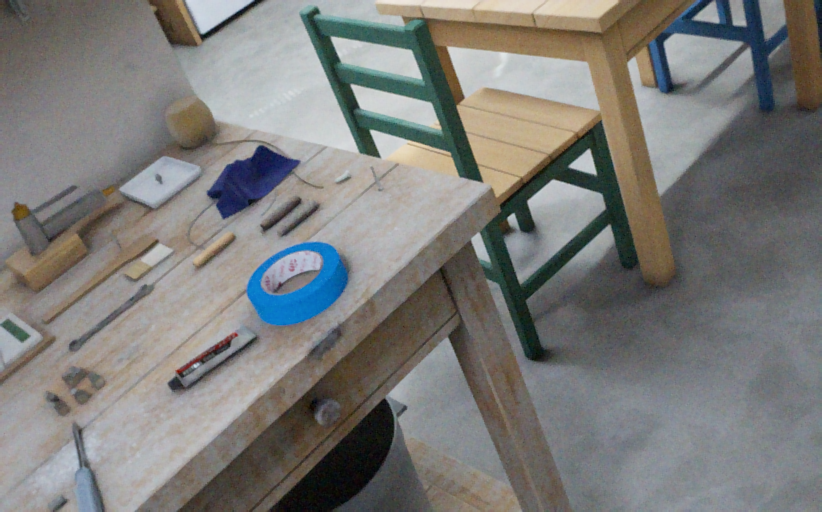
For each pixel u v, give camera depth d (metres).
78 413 1.145
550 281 2.498
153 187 1.566
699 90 2.987
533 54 2.159
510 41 2.184
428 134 2.010
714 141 2.745
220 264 1.308
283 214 1.348
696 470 1.886
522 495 1.574
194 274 1.310
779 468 1.822
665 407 2.041
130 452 1.055
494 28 2.193
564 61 3.433
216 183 1.497
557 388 2.191
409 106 3.551
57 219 1.446
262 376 1.085
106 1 1.551
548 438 2.083
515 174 2.098
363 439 1.680
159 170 1.611
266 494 1.156
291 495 1.687
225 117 4.042
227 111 4.085
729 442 1.912
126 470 1.033
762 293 2.207
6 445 1.142
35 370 1.254
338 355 1.128
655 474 1.913
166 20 4.958
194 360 1.114
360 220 1.278
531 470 1.509
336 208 1.323
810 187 2.444
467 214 1.223
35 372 1.250
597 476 1.958
